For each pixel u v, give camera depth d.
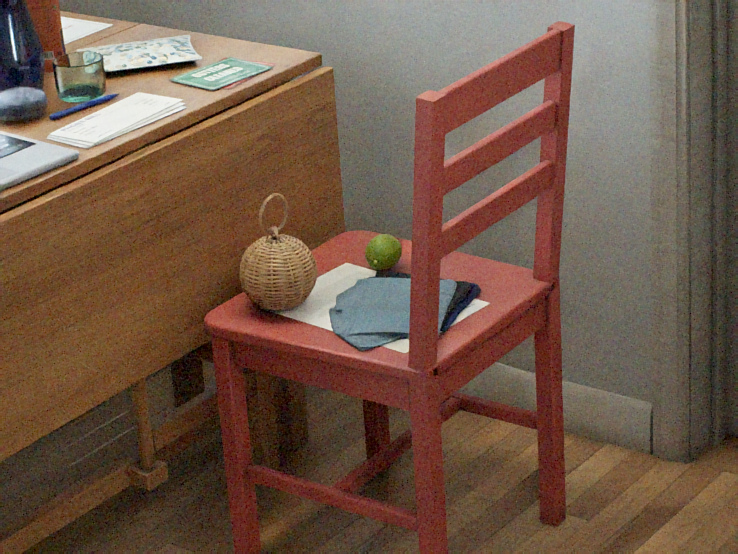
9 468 3.675
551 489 3.330
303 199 3.390
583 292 3.536
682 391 3.471
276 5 3.737
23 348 2.923
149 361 3.154
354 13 3.628
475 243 3.649
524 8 3.392
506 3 3.411
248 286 3.100
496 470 3.548
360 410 3.794
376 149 3.714
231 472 3.224
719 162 3.356
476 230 2.938
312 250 3.362
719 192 3.378
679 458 3.526
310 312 3.129
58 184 2.947
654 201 3.354
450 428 3.704
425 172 2.776
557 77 3.020
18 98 3.161
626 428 3.572
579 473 3.518
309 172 3.389
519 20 3.408
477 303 3.118
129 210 3.048
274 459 3.560
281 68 3.326
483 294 3.149
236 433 3.185
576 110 3.403
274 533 3.401
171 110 3.159
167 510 3.496
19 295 2.895
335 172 3.448
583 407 3.616
